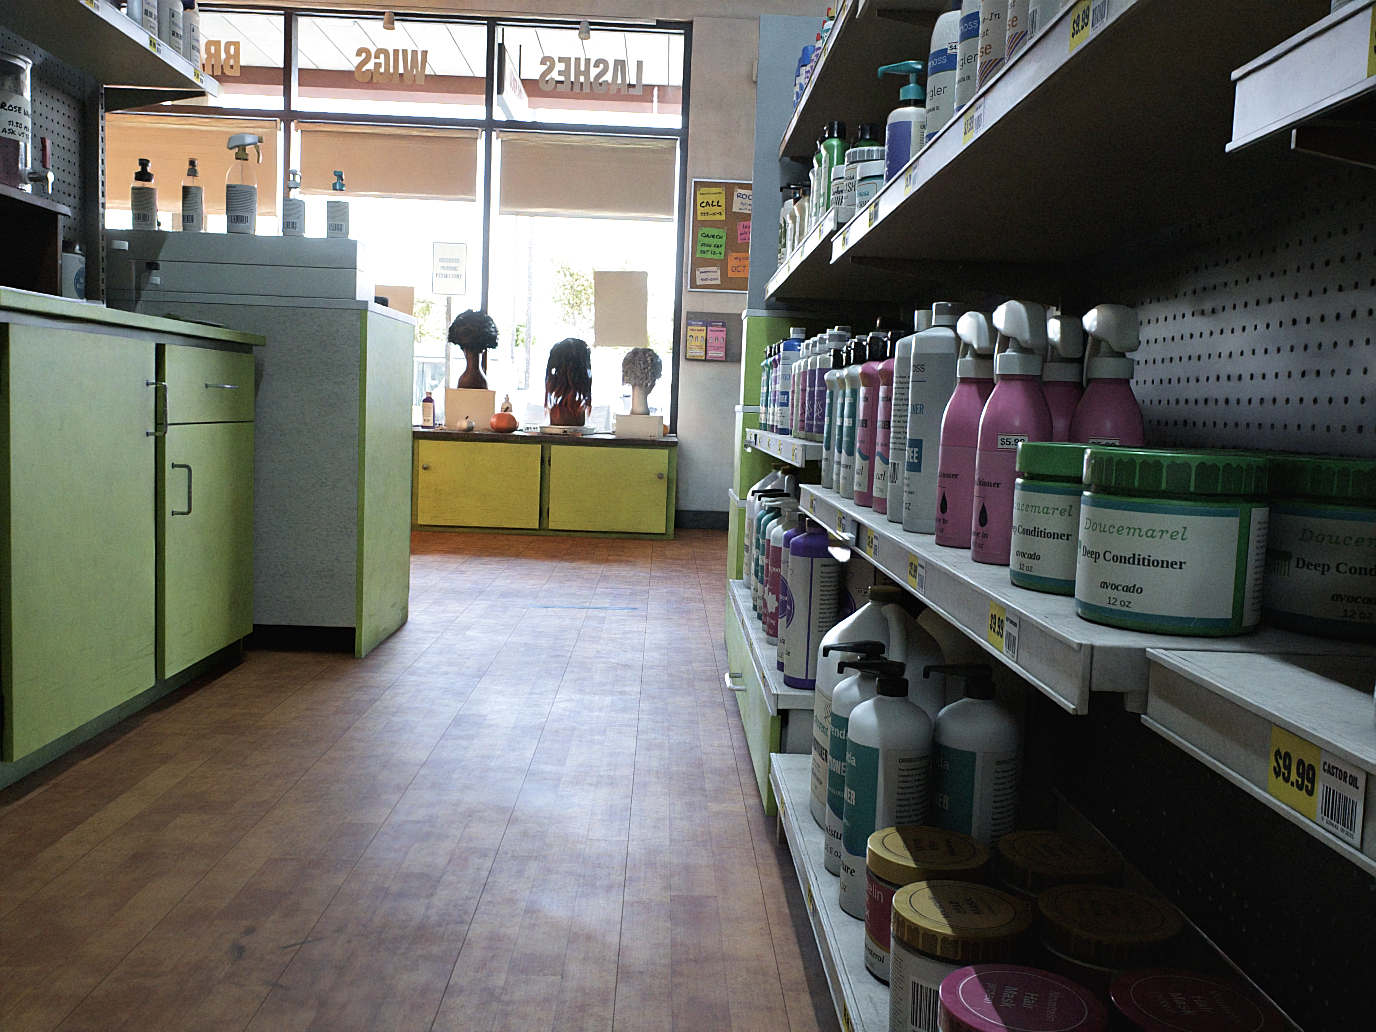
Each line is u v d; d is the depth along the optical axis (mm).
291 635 3312
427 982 1379
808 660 1854
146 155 6563
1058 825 1551
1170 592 614
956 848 1118
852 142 2189
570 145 6616
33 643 1917
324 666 2952
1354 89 454
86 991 1327
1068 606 702
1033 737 1823
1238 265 1288
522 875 1701
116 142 6555
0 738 1867
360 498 3023
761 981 1413
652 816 1967
